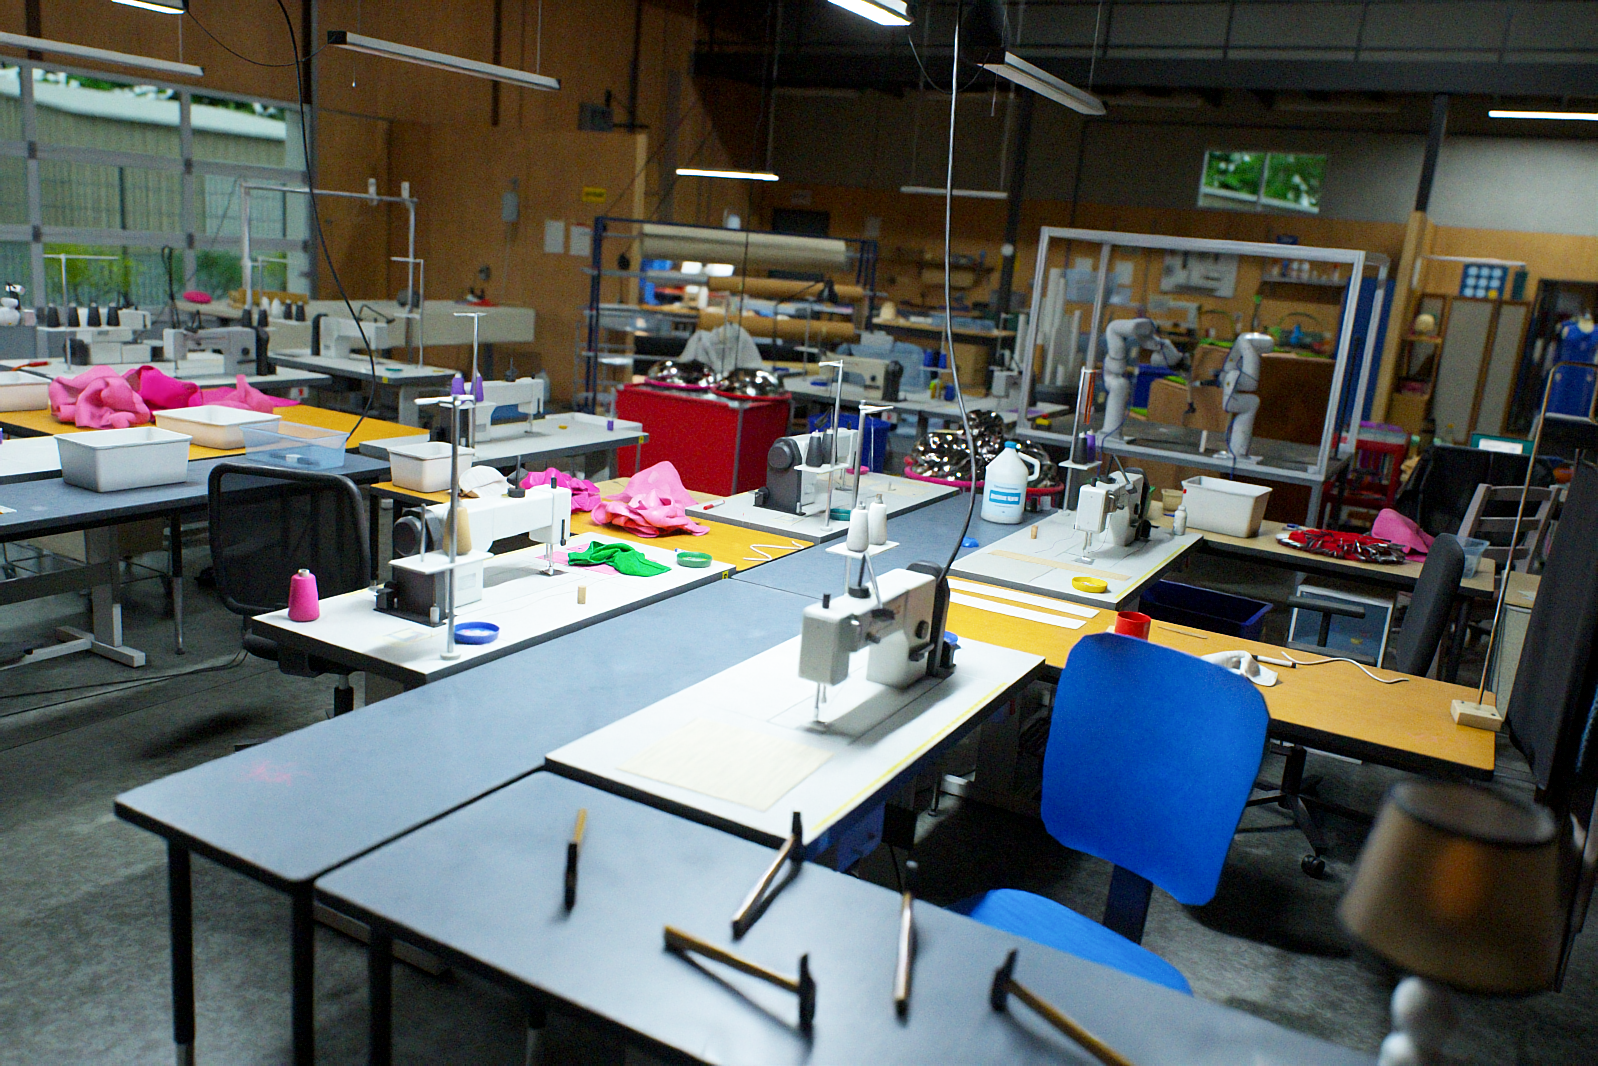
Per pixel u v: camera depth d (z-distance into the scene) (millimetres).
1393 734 2760
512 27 13462
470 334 10571
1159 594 5277
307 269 11682
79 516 3617
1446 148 14205
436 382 7305
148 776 3660
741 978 1645
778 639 3038
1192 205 15621
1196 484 4914
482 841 1942
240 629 4945
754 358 8751
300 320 7190
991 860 3602
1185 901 2282
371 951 1823
